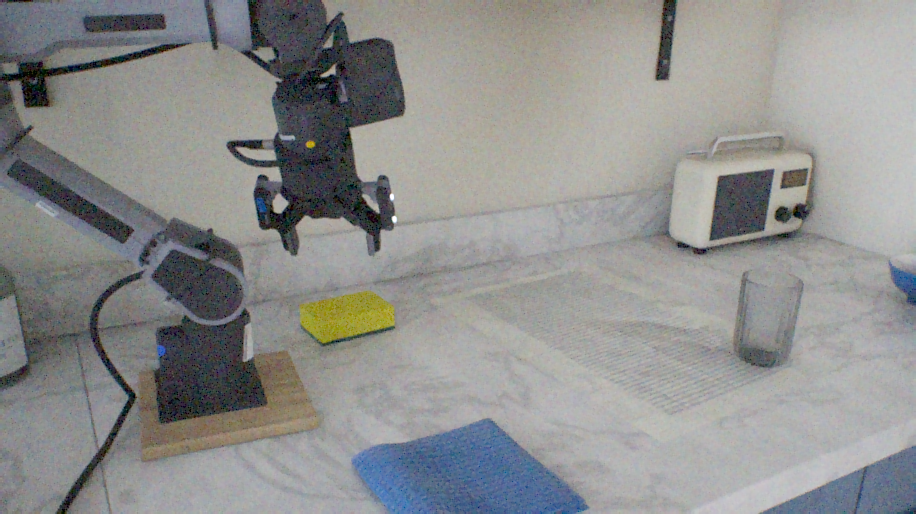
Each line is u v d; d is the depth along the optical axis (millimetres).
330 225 1065
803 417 772
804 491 707
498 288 1094
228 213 988
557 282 1122
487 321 982
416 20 1035
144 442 680
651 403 792
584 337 942
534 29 1131
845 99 1301
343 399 786
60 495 628
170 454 681
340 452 695
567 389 817
